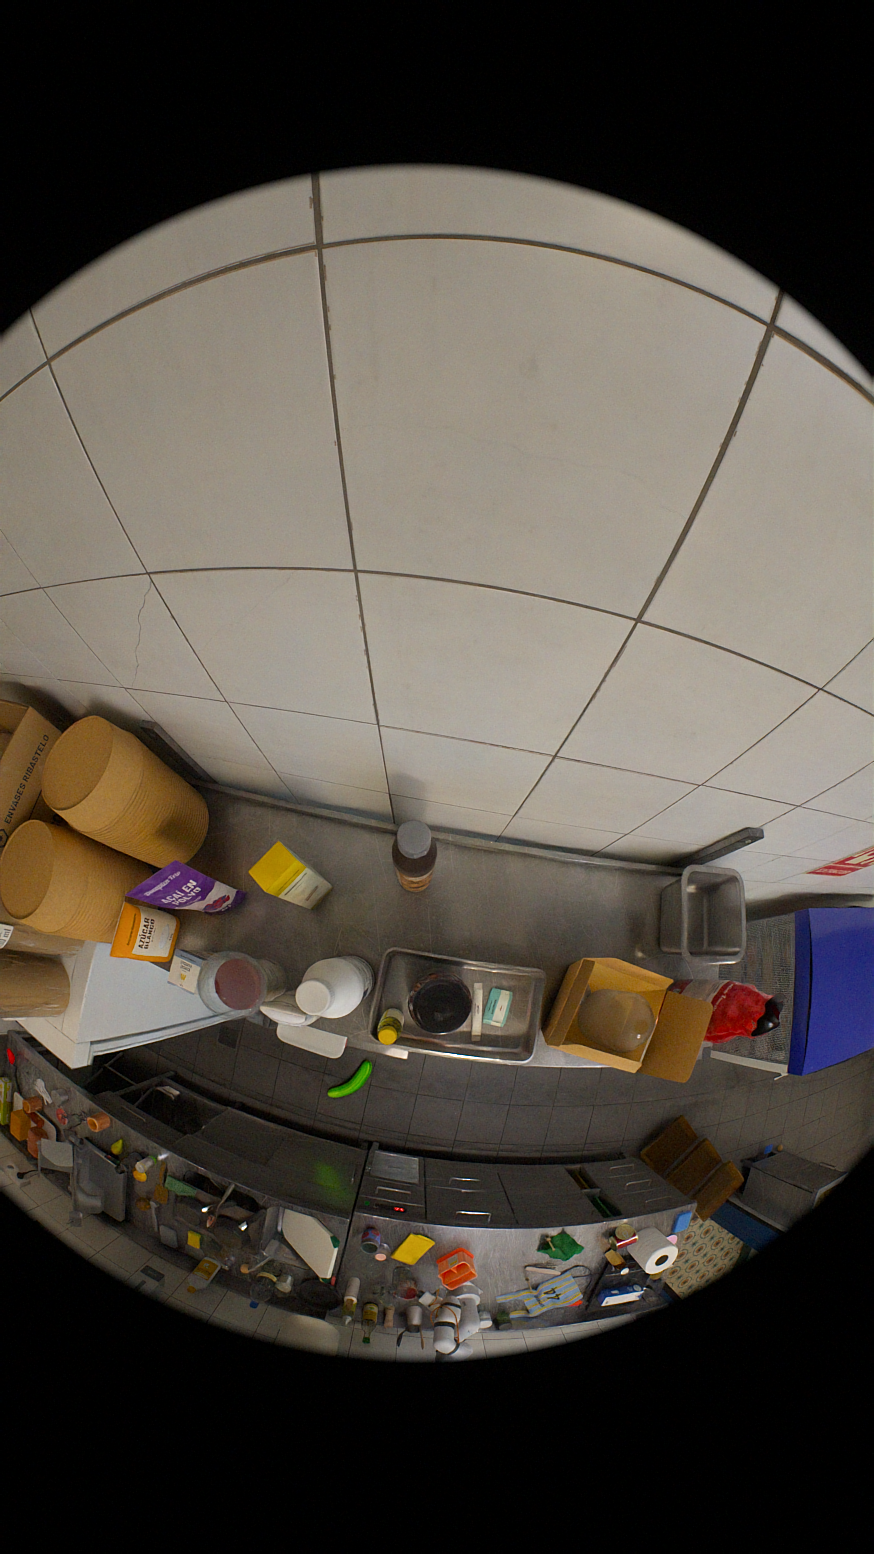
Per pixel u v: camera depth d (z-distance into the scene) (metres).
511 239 0.057
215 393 0.131
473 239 0.060
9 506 0.175
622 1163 1.348
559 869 0.657
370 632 0.294
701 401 0.096
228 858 0.662
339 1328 0.447
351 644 0.311
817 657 0.186
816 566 0.135
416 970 0.579
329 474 0.178
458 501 0.184
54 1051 0.464
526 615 0.248
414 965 0.583
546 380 0.114
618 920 0.609
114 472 0.169
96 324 0.073
